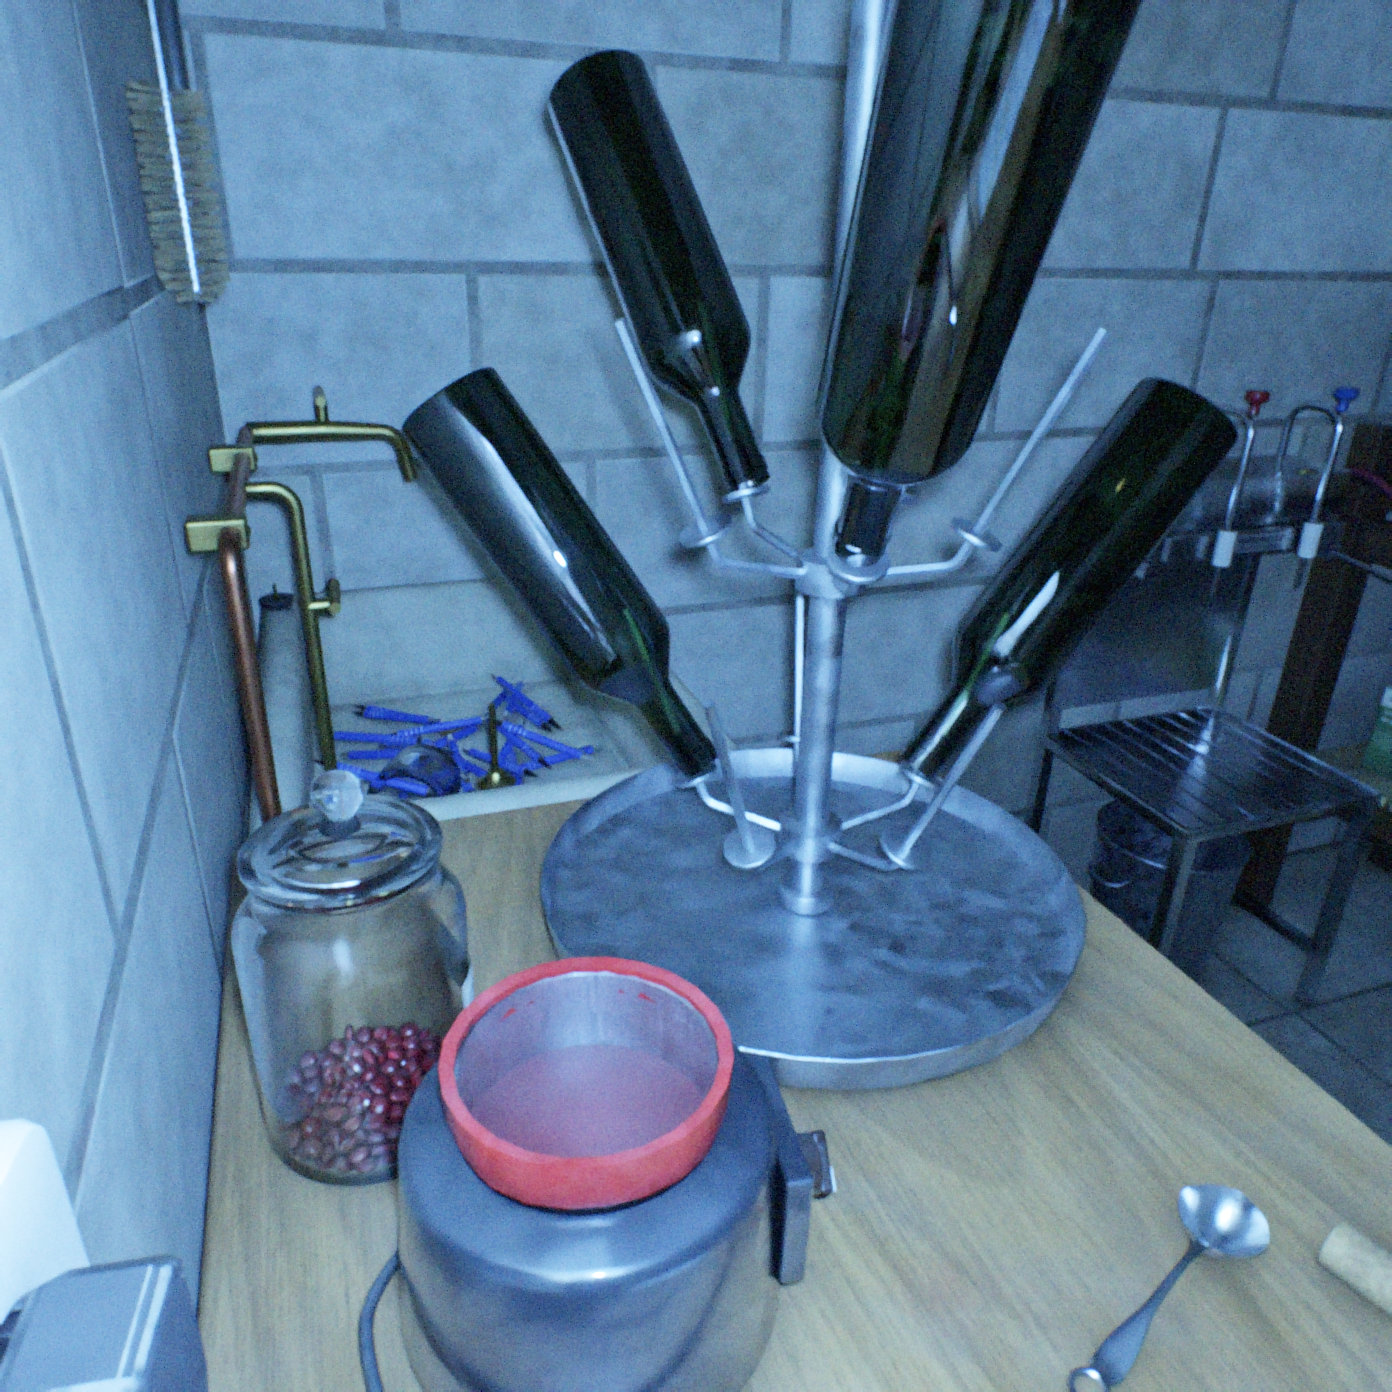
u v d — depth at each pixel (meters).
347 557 1.453
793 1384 0.442
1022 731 2.006
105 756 0.487
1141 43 1.546
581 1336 0.376
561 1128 0.443
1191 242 1.708
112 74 0.786
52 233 0.514
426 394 1.404
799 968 0.684
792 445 1.613
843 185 0.561
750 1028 0.632
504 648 1.516
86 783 0.447
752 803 0.879
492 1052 0.459
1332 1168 0.551
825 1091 0.592
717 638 1.701
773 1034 0.628
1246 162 1.683
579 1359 0.379
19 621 0.379
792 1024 0.636
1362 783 1.814
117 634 0.548
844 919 0.734
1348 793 1.777
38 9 0.547
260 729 0.793
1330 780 1.819
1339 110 1.704
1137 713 2.091
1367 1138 0.569
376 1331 0.459
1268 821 1.705
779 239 1.481
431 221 1.325
